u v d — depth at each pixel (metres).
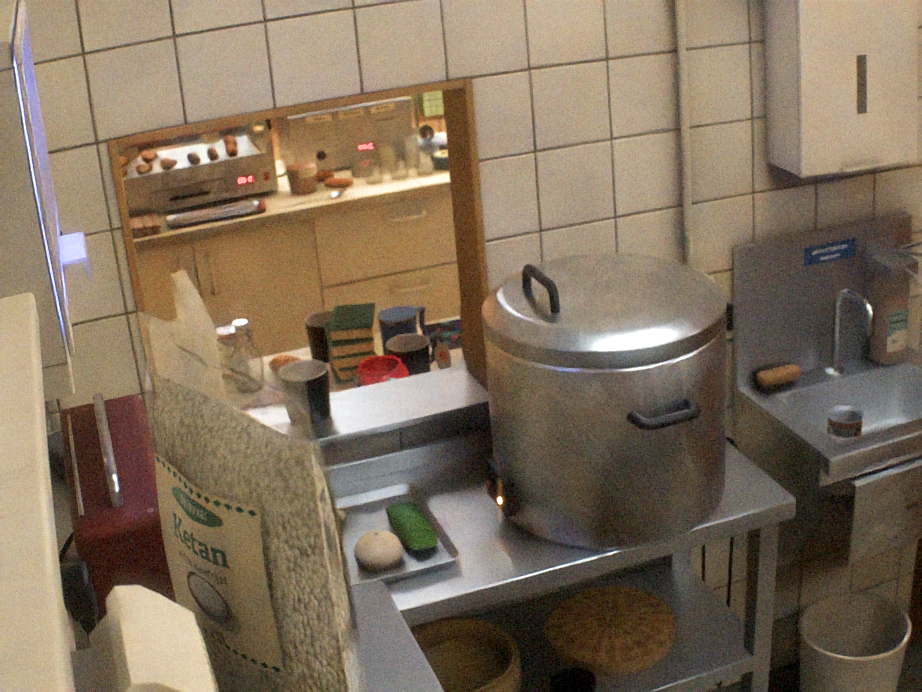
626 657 2.276
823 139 2.267
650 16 2.202
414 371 2.640
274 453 0.614
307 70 2.036
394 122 4.300
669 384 1.923
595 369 1.901
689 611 2.441
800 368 2.577
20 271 0.959
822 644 2.820
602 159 2.275
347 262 4.079
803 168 2.275
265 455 0.617
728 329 2.106
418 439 2.360
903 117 2.311
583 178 2.277
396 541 2.049
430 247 4.157
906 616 2.670
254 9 1.968
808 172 2.282
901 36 2.243
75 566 0.962
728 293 2.474
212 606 0.667
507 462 2.078
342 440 2.274
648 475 1.974
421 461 2.348
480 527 2.140
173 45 1.946
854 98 2.258
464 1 2.080
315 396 2.295
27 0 1.836
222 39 1.969
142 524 1.033
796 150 2.278
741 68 2.301
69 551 1.263
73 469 1.107
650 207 2.345
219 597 0.656
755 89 2.327
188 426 0.658
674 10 2.212
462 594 1.967
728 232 2.423
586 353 1.889
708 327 1.939
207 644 0.713
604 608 2.405
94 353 2.089
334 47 2.037
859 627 2.803
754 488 2.176
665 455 1.969
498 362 2.009
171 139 8.560
